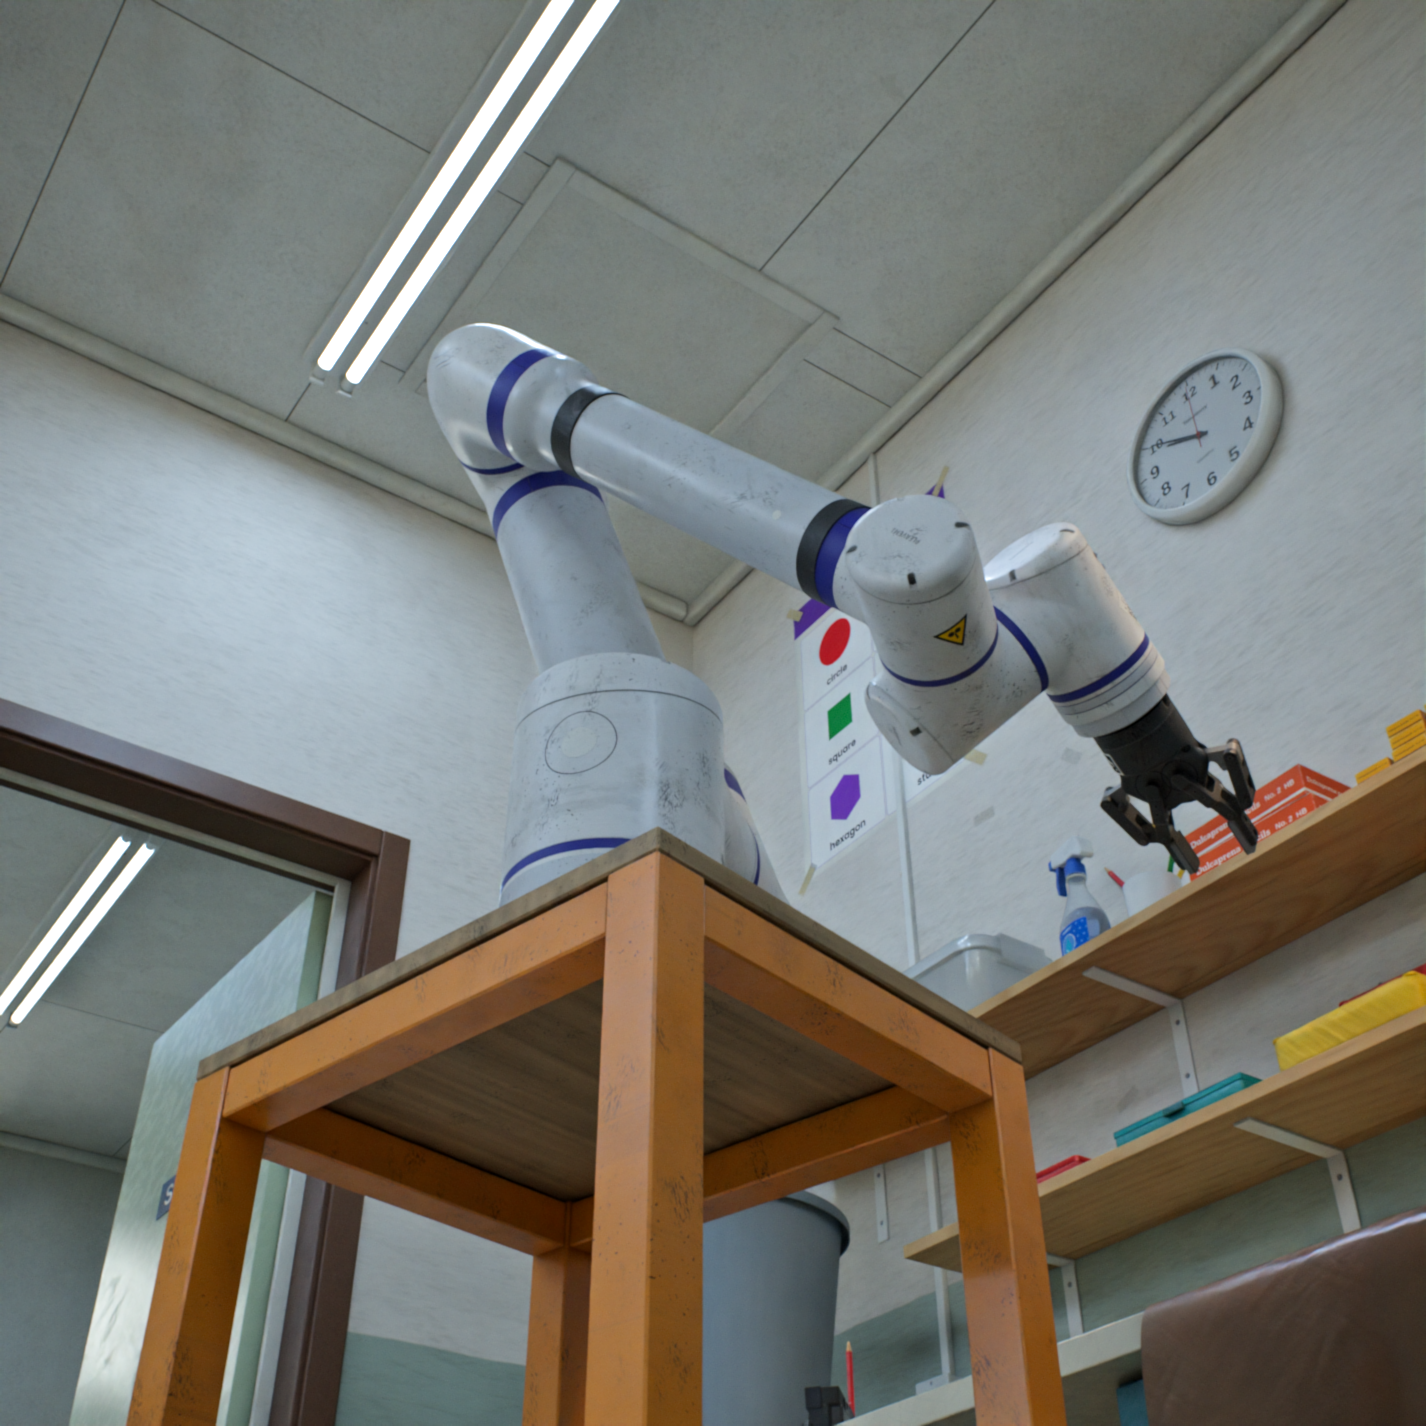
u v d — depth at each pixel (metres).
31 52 2.938
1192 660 2.571
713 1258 2.209
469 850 3.350
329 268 3.303
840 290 3.346
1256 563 2.529
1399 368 2.423
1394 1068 1.864
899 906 2.982
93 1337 3.372
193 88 2.994
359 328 3.381
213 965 4.901
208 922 4.707
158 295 3.355
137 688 3.096
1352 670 2.297
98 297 3.359
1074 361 3.126
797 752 3.470
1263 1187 2.120
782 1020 0.968
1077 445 3.023
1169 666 2.610
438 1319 2.803
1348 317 2.550
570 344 3.455
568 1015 1.040
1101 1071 2.426
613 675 1.209
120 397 3.430
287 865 3.194
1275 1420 1.278
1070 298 3.212
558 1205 1.268
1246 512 2.587
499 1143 1.194
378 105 3.020
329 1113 1.142
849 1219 2.789
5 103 3.017
